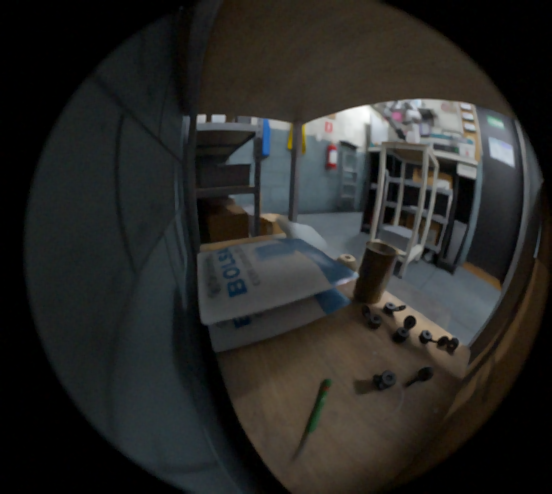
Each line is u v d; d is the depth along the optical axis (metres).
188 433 0.074
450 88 0.094
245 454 0.145
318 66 0.223
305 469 0.061
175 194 0.470
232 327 0.252
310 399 0.176
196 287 0.739
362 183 2.872
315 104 0.460
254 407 0.159
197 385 0.213
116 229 0.101
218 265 0.289
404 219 1.372
